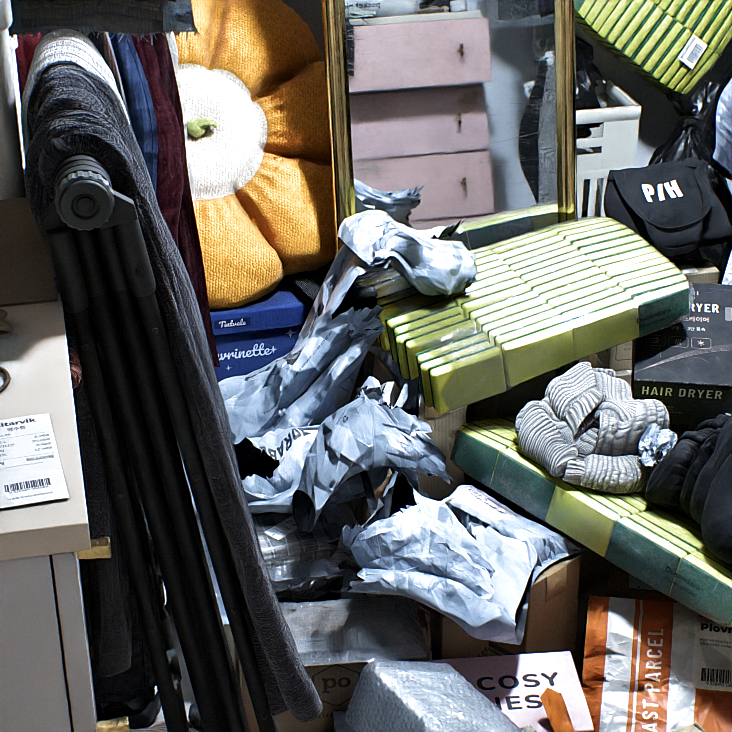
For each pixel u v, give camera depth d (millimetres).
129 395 1690
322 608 2679
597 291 2919
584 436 2735
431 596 2519
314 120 3202
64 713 1337
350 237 2911
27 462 1334
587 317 2855
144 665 2367
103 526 1729
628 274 2949
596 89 3657
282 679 1829
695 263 3322
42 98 1762
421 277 2907
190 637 1840
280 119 3194
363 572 2553
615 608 2669
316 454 2678
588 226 3119
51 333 1541
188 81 3167
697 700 2572
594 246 3043
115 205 1560
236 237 3139
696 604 2529
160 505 1758
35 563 1267
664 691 2585
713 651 2599
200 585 1811
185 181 2900
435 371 2772
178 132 2817
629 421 2713
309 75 3231
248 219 3175
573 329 2842
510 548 2586
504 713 2463
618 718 2574
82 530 1258
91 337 1624
